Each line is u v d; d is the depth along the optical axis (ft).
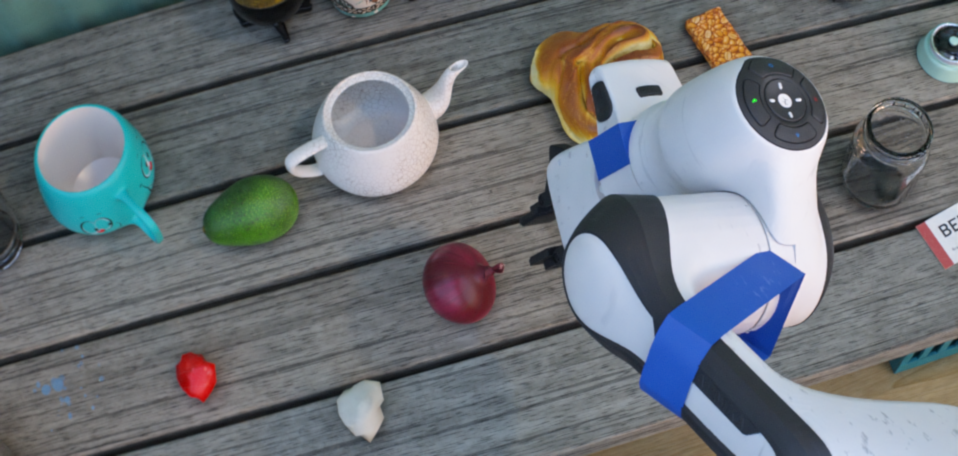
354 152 4.314
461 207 4.559
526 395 4.299
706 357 2.613
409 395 4.265
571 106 4.609
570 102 4.612
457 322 4.266
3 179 4.456
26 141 4.567
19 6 4.566
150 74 4.682
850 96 4.865
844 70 4.910
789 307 2.925
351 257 4.451
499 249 4.505
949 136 4.829
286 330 4.321
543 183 4.621
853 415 2.514
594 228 2.810
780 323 2.952
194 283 4.360
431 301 4.232
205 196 4.500
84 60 4.686
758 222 2.921
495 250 4.503
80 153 4.391
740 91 2.868
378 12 4.862
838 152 4.764
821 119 2.936
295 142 4.612
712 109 2.905
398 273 4.439
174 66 4.703
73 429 4.104
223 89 4.679
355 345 4.320
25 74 4.642
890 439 2.472
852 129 4.862
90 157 4.433
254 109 4.654
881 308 4.524
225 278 4.378
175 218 4.453
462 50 4.820
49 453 4.060
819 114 2.937
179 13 4.800
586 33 4.735
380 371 4.292
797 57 4.917
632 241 2.755
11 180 4.457
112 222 4.236
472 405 4.270
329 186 4.552
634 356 2.770
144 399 4.173
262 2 4.502
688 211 2.863
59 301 4.286
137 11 4.885
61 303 4.283
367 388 4.148
